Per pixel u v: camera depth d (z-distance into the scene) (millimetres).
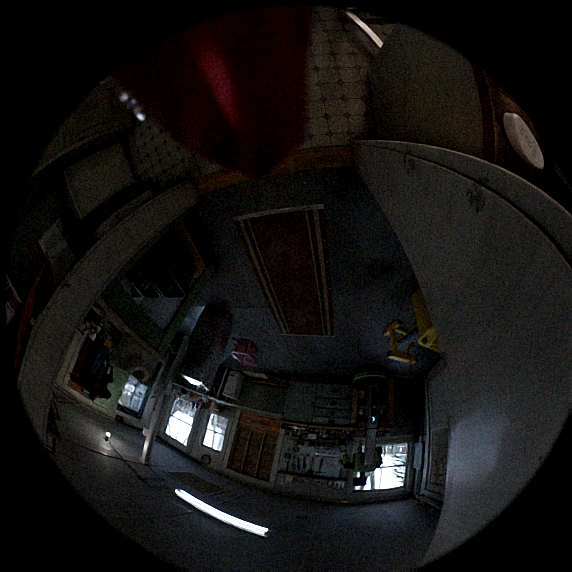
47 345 176
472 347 94
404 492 1583
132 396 2663
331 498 1868
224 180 935
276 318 1915
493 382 62
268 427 3022
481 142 99
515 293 52
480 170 62
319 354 2391
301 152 777
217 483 1847
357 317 1703
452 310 129
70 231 544
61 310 263
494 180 52
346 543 566
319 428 2430
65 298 284
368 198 911
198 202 1063
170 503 703
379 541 485
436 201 137
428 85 118
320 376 3043
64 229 479
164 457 1930
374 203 924
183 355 2601
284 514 1272
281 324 1983
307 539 688
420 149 139
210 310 1953
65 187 289
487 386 67
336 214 1027
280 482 2215
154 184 938
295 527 942
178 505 743
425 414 2185
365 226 1047
